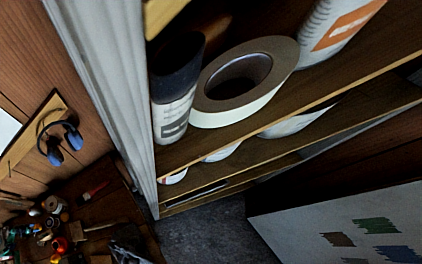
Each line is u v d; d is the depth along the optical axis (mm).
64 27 275
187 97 239
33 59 350
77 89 438
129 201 676
